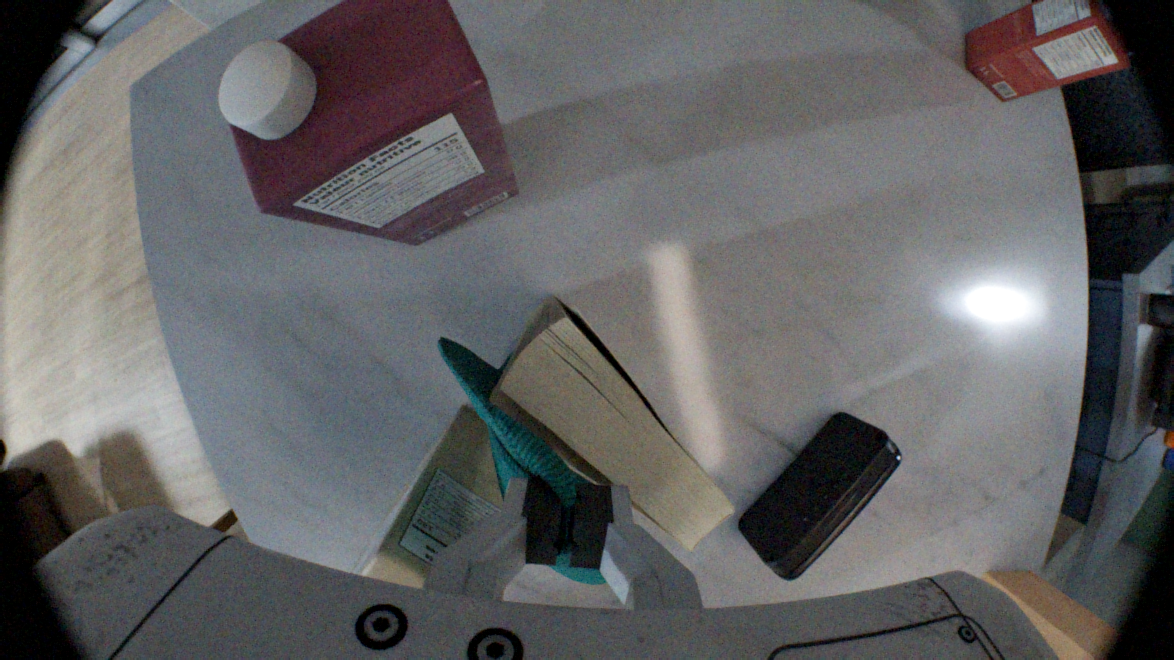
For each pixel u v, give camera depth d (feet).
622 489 0.338
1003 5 1.069
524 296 1.021
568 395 0.469
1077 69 0.711
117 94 2.678
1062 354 1.395
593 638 0.171
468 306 1.007
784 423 1.173
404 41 0.353
